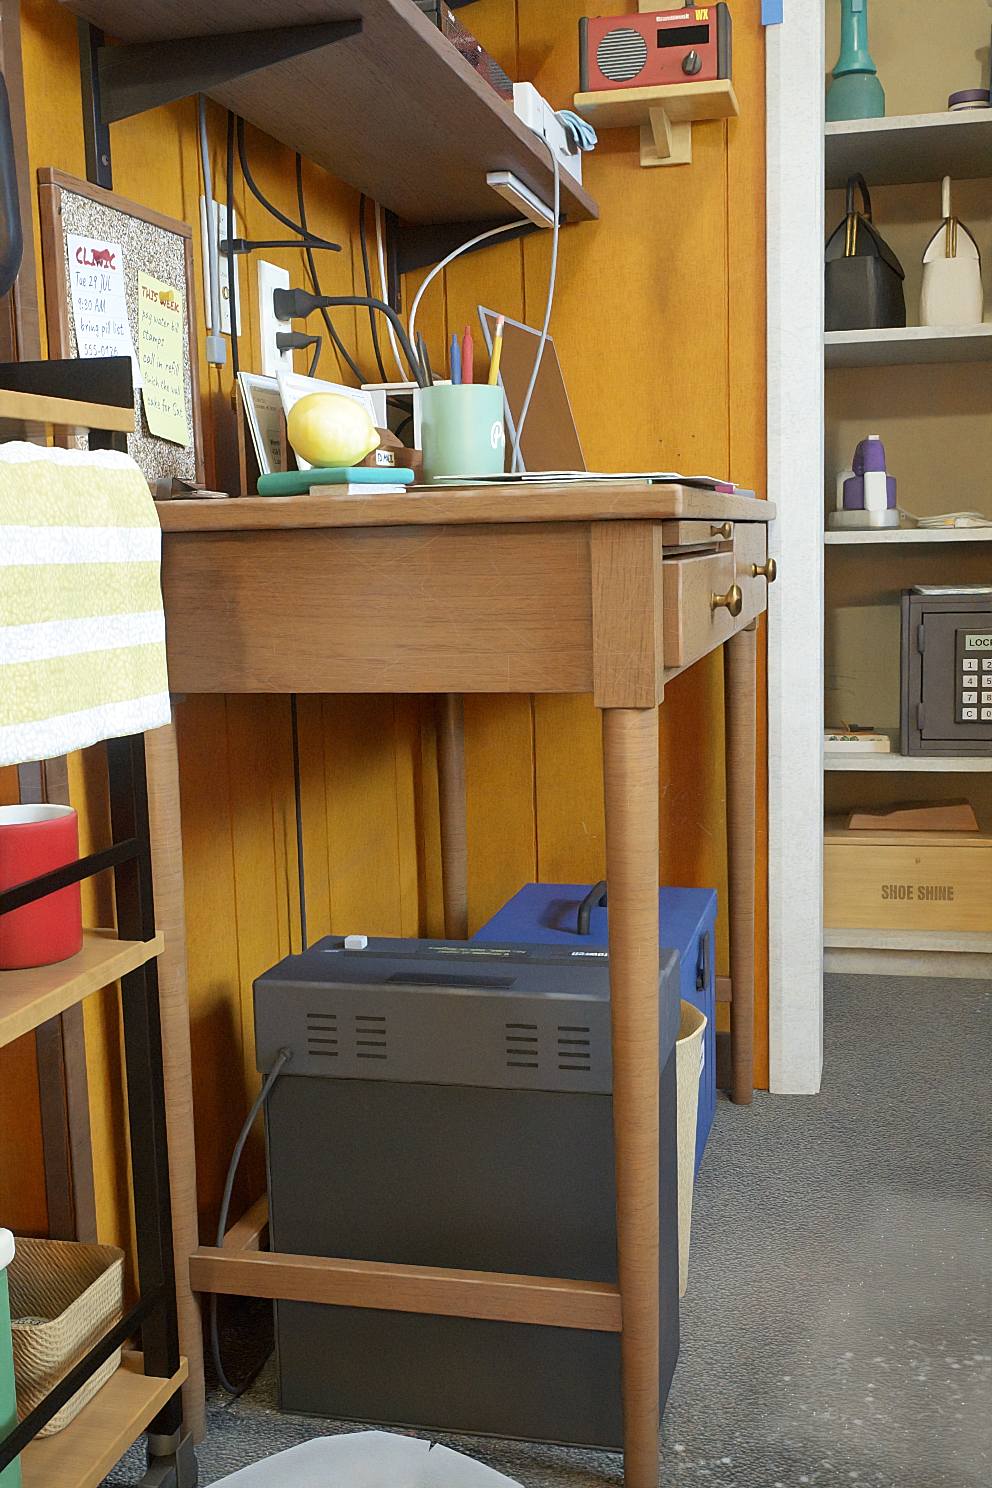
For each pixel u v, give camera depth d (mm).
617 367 1919
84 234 1167
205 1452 1235
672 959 1285
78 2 1082
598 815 2002
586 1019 1171
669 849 1986
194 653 1150
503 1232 1215
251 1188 1510
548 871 2028
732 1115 1914
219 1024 1435
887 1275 1496
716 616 1312
